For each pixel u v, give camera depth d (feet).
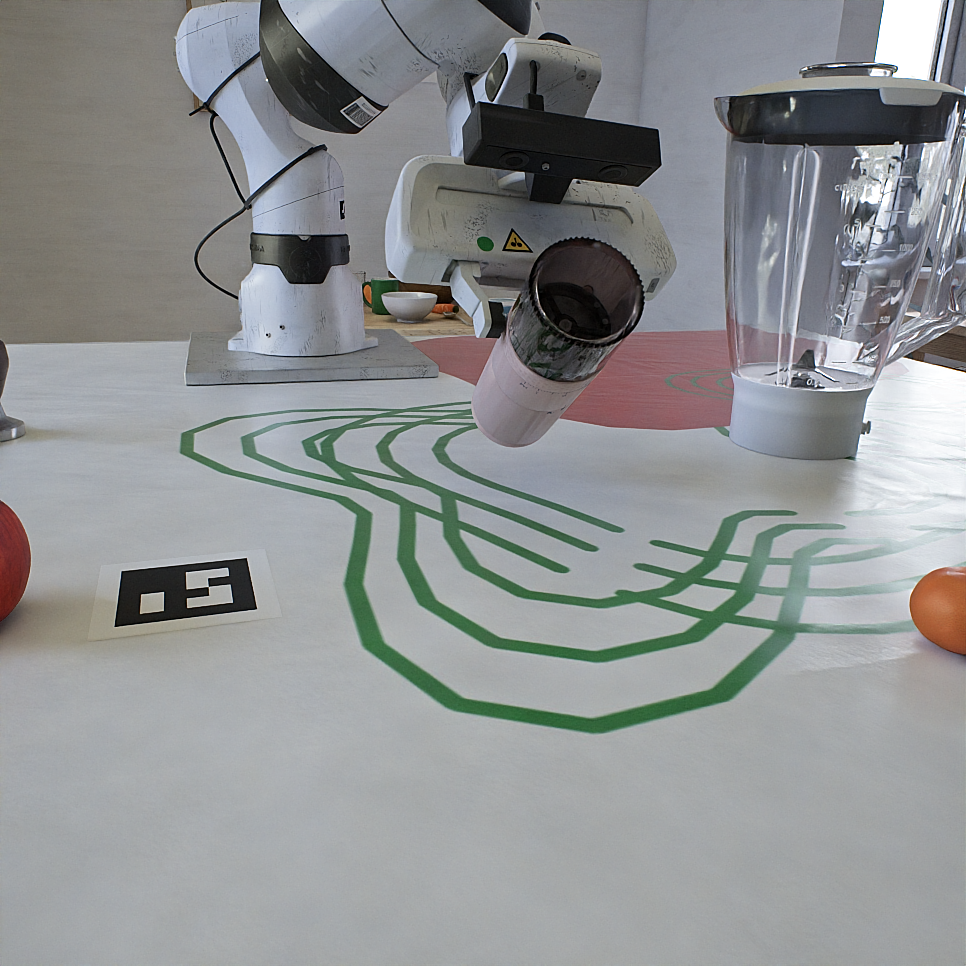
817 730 1.165
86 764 1.059
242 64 3.079
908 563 1.714
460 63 1.958
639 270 1.906
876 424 2.784
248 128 3.169
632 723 1.169
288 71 1.914
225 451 2.323
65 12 7.797
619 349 4.032
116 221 8.437
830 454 2.379
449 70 1.972
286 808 0.993
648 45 9.008
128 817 0.972
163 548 1.693
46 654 1.303
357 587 1.548
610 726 1.161
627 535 1.818
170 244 8.618
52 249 8.383
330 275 3.380
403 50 1.870
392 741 1.118
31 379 3.107
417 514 1.906
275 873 0.898
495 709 1.193
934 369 3.737
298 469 2.190
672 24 8.475
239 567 1.615
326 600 1.496
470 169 1.832
